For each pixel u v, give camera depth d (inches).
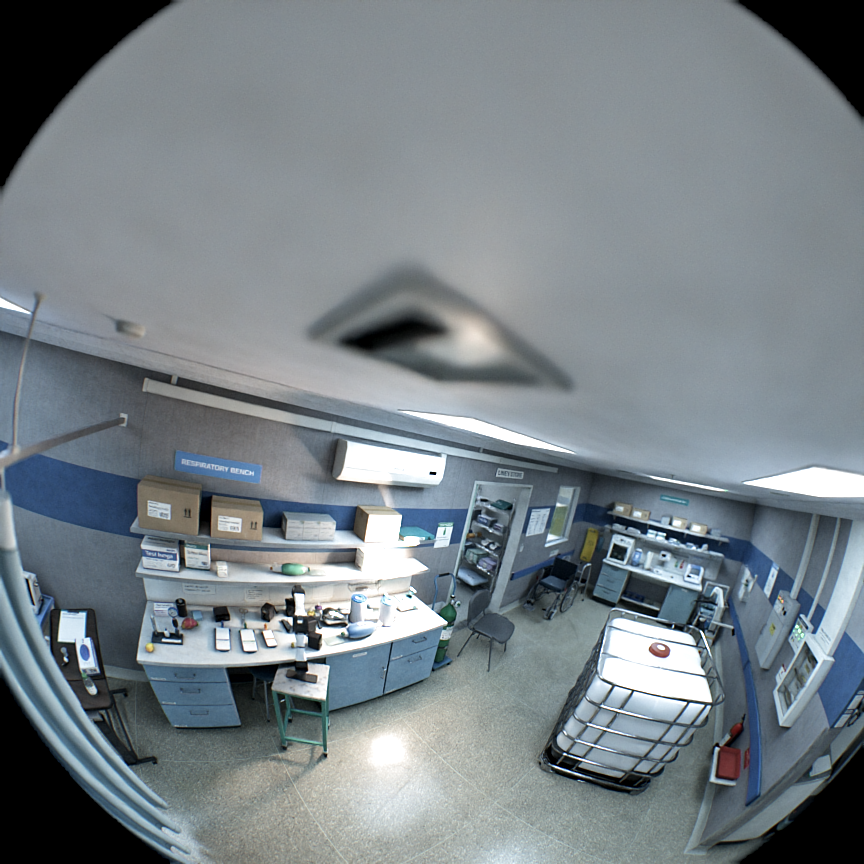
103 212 2.65
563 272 6.62
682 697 36.90
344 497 83.16
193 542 48.62
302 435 72.51
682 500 169.22
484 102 2.41
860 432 4.82
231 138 2.58
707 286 4.72
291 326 15.97
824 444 8.73
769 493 61.65
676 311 6.29
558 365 14.10
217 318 15.39
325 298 11.22
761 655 42.70
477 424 58.16
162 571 39.77
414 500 101.84
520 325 10.69
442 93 2.31
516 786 39.86
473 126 2.93
